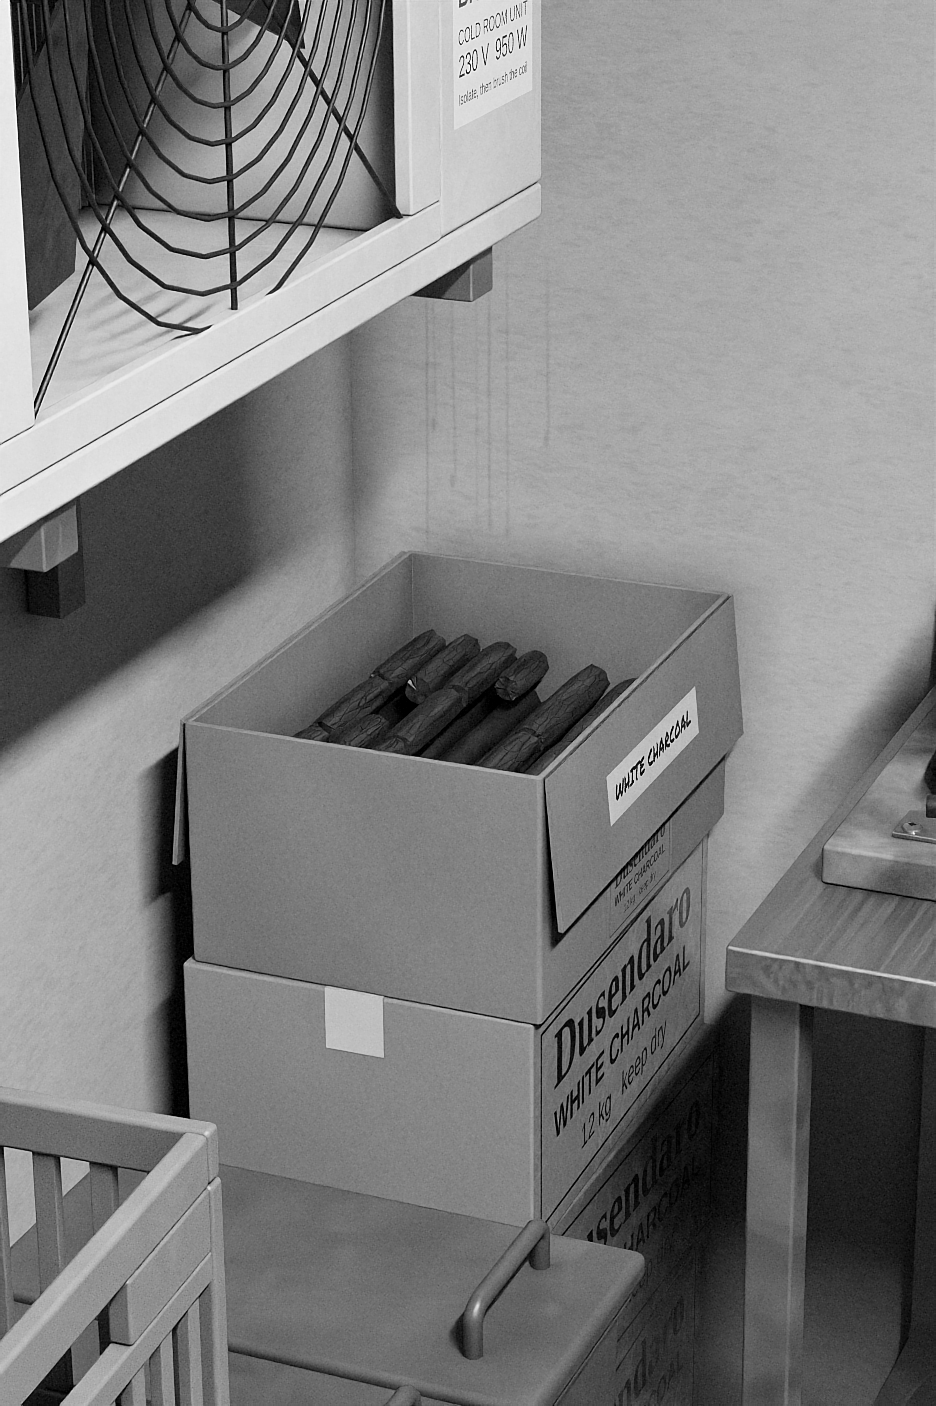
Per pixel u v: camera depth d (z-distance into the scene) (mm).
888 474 2740
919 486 2733
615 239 2762
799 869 2428
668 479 2819
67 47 1796
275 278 2037
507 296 2818
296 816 2536
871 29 2617
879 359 2709
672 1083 2854
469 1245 2368
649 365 2789
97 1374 1496
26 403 1669
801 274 2709
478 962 2518
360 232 2140
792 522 2788
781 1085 2360
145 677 2623
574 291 2792
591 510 2857
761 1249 2415
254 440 2743
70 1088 2604
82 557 2439
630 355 2793
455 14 2090
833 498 2766
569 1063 2613
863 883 2391
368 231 2040
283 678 2692
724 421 2780
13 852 2468
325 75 1935
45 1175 1613
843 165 2664
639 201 2742
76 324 1945
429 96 2072
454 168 2124
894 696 2807
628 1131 2776
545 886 2482
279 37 1878
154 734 2652
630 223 2752
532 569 2859
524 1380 2212
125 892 2644
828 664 2821
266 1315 2287
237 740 2533
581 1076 2646
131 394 1769
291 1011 2596
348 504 2934
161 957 2719
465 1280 2326
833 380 2730
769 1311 2431
